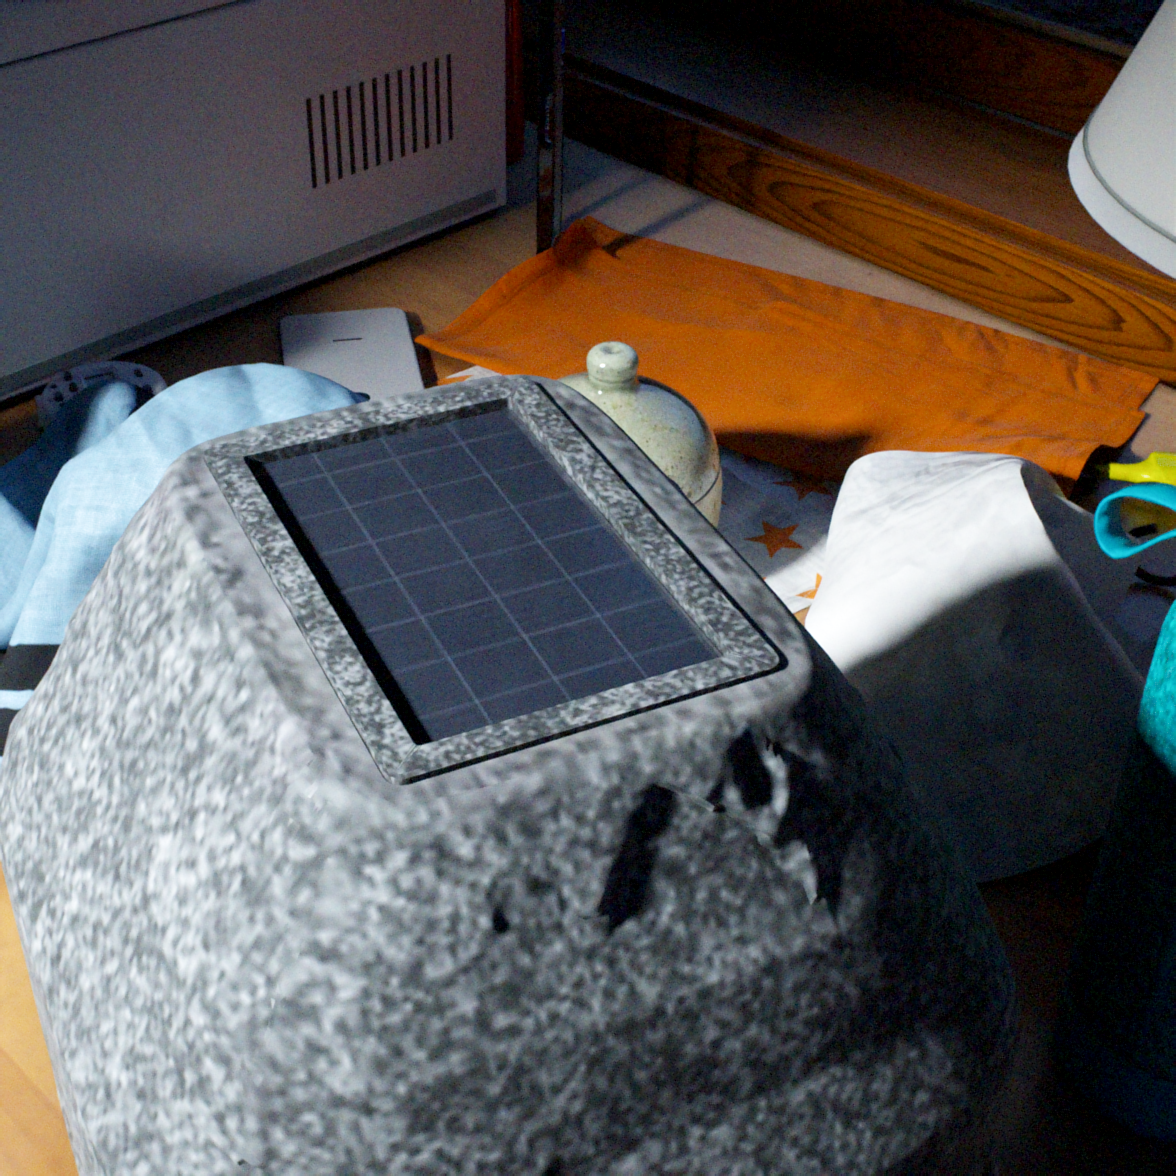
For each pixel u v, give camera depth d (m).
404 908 0.352
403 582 0.413
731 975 0.381
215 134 0.902
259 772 0.373
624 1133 0.381
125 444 0.648
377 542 0.426
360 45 0.943
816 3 1.223
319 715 0.372
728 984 0.381
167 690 0.411
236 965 0.364
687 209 1.092
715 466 0.739
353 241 1.001
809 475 0.850
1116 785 0.623
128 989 0.396
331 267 0.998
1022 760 0.658
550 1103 0.370
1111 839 0.521
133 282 0.906
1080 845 0.632
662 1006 0.375
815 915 0.389
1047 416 0.896
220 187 0.918
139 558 0.440
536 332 0.955
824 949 0.390
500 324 0.963
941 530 0.713
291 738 0.368
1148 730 0.490
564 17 1.286
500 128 1.045
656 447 0.717
